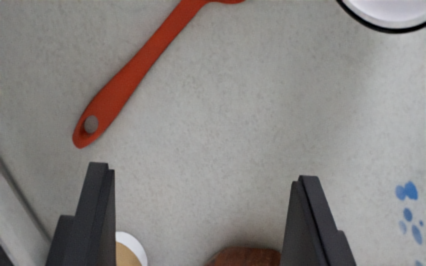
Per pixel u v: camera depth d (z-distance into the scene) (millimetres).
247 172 380
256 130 363
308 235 119
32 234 482
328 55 323
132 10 355
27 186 468
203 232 418
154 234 437
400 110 322
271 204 385
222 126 371
